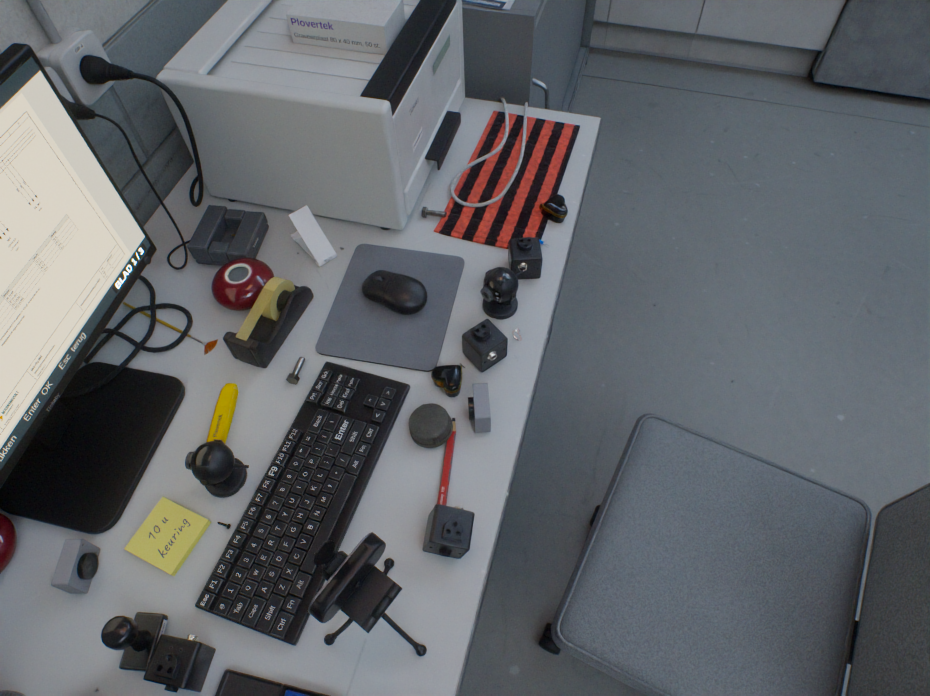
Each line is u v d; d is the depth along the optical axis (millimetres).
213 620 730
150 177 1124
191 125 991
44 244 710
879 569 953
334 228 1089
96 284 801
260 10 1049
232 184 1084
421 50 967
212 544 782
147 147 1100
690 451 1142
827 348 1806
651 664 941
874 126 2376
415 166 1055
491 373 915
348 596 583
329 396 876
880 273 1962
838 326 1849
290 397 900
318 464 822
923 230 2063
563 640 974
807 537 1038
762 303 1903
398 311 960
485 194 1123
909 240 2039
